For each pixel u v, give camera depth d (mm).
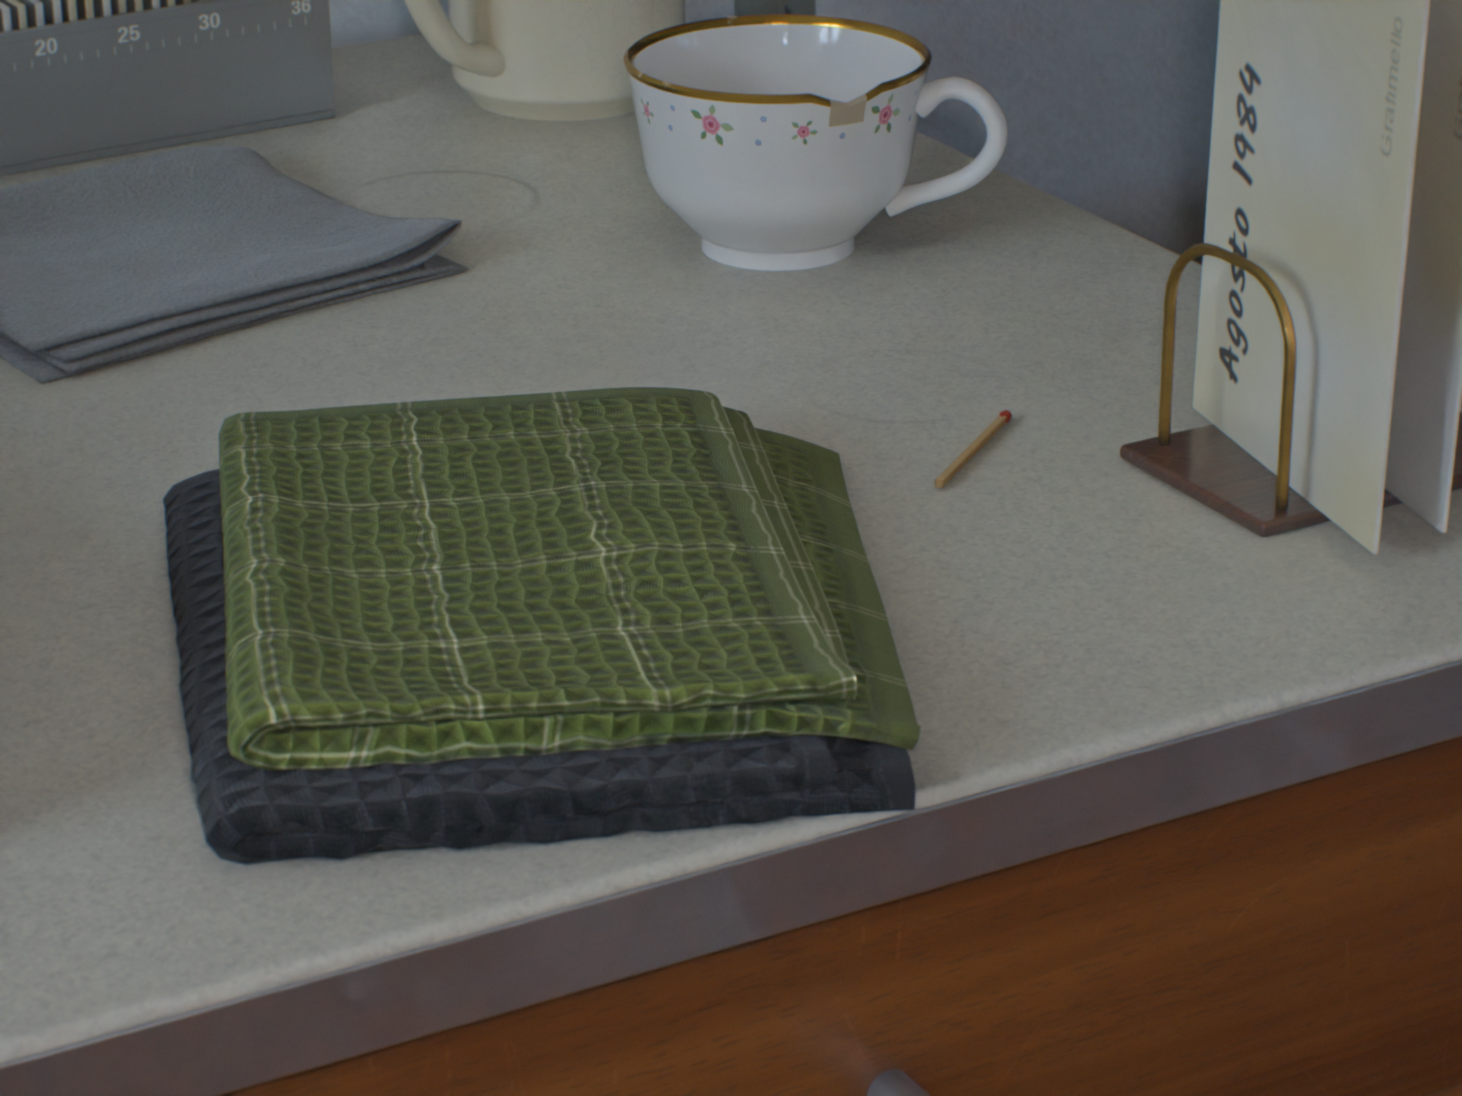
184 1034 620
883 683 708
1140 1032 763
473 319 954
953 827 694
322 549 747
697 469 792
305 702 670
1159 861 748
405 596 728
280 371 917
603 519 760
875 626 740
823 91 1029
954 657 748
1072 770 705
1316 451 810
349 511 770
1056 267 990
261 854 660
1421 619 764
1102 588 781
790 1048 714
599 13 1114
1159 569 791
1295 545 803
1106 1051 760
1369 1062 805
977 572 790
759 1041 709
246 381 910
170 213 1027
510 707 674
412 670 693
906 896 698
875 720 683
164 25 1094
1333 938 784
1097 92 1438
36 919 645
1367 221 772
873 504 828
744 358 923
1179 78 1456
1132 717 720
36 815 684
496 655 700
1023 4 1403
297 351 931
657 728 678
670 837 673
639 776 672
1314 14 786
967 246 1009
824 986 712
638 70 972
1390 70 754
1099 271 987
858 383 904
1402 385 810
